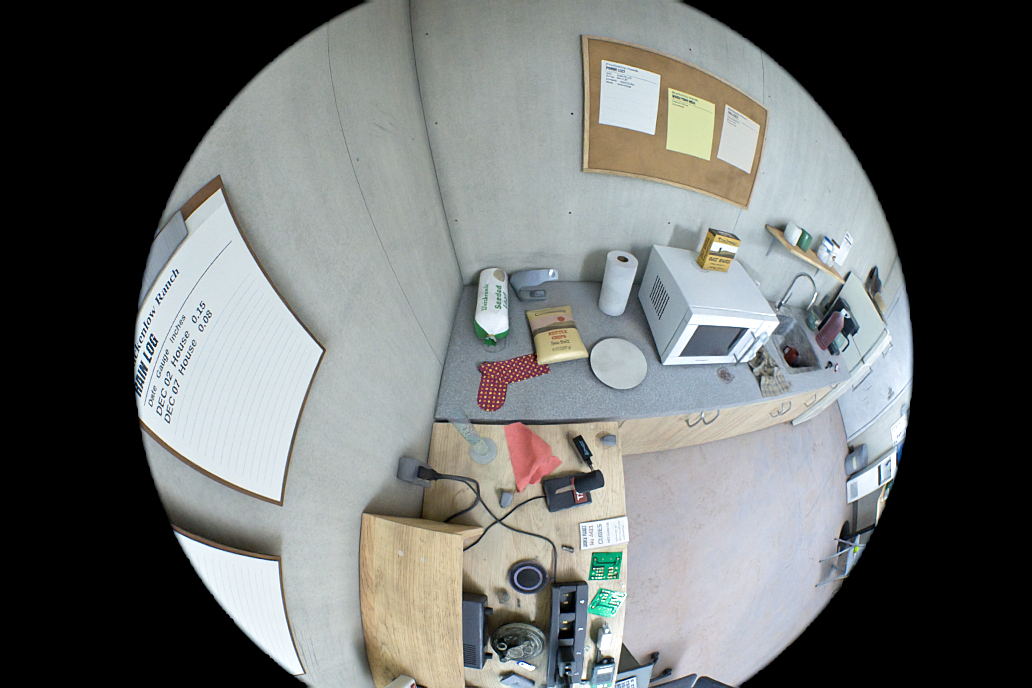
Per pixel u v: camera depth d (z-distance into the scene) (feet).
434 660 0.567
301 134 0.462
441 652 0.618
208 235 0.201
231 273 0.359
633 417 2.409
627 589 3.197
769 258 2.547
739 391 2.344
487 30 0.729
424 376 2.309
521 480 2.047
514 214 2.699
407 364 1.975
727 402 2.291
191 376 0.213
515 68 1.188
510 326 3.088
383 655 0.510
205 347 0.279
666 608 2.697
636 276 3.372
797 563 1.806
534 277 3.135
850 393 3.340
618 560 1.575
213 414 0.298
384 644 0.579
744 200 1.919
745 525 3.339
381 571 0.918
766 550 2.674
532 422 2.483
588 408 2.435
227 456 0.324
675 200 2.290
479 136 1.867
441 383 2.691
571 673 0.690
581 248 3.069
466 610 1.200
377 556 0.972
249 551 0.250
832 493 2.418
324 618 0.430
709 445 4.711
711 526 3.609
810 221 1.587
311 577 0.535
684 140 1.573
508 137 1.892
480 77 1.263
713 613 2.180
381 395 1.567
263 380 0.555
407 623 0.724
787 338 3.288
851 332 1.706
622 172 2.090
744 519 3.439
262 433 0.518
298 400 0.740
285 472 0.597
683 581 3.010
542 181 2.333
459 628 0.748
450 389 2.643
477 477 2.113
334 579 0.678
